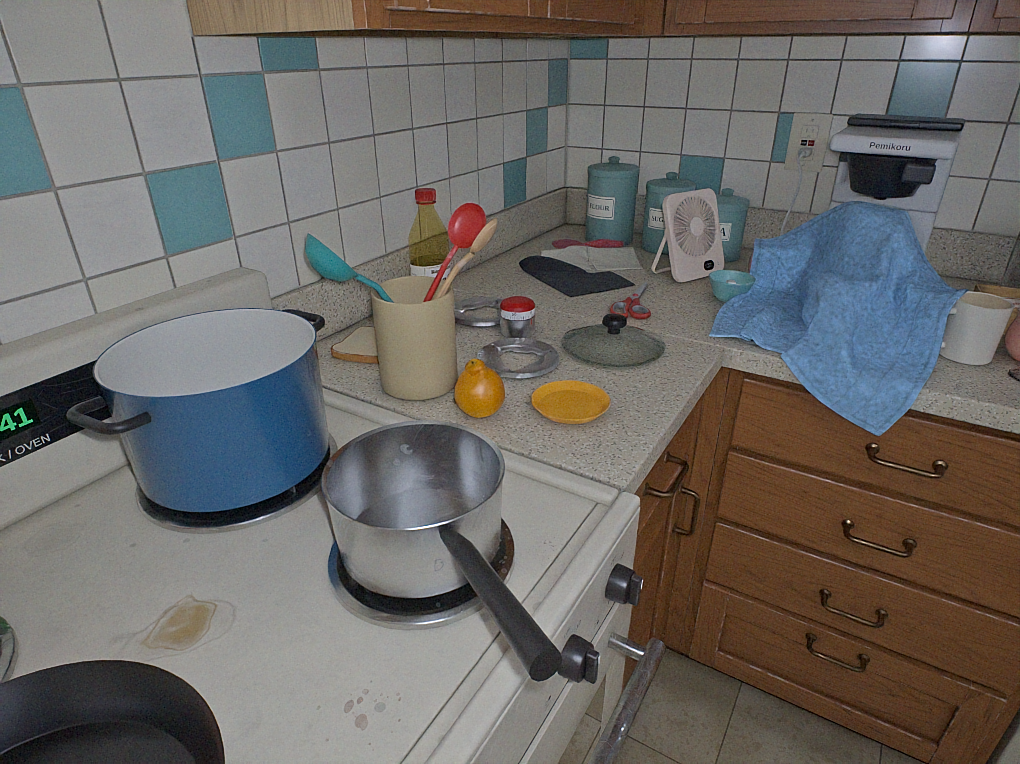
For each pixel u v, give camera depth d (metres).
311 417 0.719
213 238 0.888
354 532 0.542
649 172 1.628
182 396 0.604
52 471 0.714
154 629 0.567
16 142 0.663
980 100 1.223
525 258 1.413
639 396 0.910
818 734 1.392
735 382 1.125
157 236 0.818
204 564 0.639
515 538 0.670
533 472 0.756
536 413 0.870
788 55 1.363
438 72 1.206
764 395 1.084
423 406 0.890
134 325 0.755
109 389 0.617
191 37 0.798
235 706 0.500
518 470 0.766
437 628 0.567
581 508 0.712
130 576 0.625
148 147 0.781
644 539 1.016
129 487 0.754
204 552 0.655
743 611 1.301
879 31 1.032
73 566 0.638
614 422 0.848
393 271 1.213
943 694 1.136
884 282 1.051
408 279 0.930
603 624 0.701
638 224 1.686
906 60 1.261
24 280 0.700
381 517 0.666
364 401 0.917
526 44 1.437
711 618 1.355
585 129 1.671
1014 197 1.256
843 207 1.169
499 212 1.501
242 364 0.837
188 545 0.664
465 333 1.116
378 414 0.874
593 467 0.758
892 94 1.293
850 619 1.175
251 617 0.579
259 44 0.876
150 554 0.653
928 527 1.027
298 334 0.792
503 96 1.410
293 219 0.999
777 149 1.449
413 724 0.486
